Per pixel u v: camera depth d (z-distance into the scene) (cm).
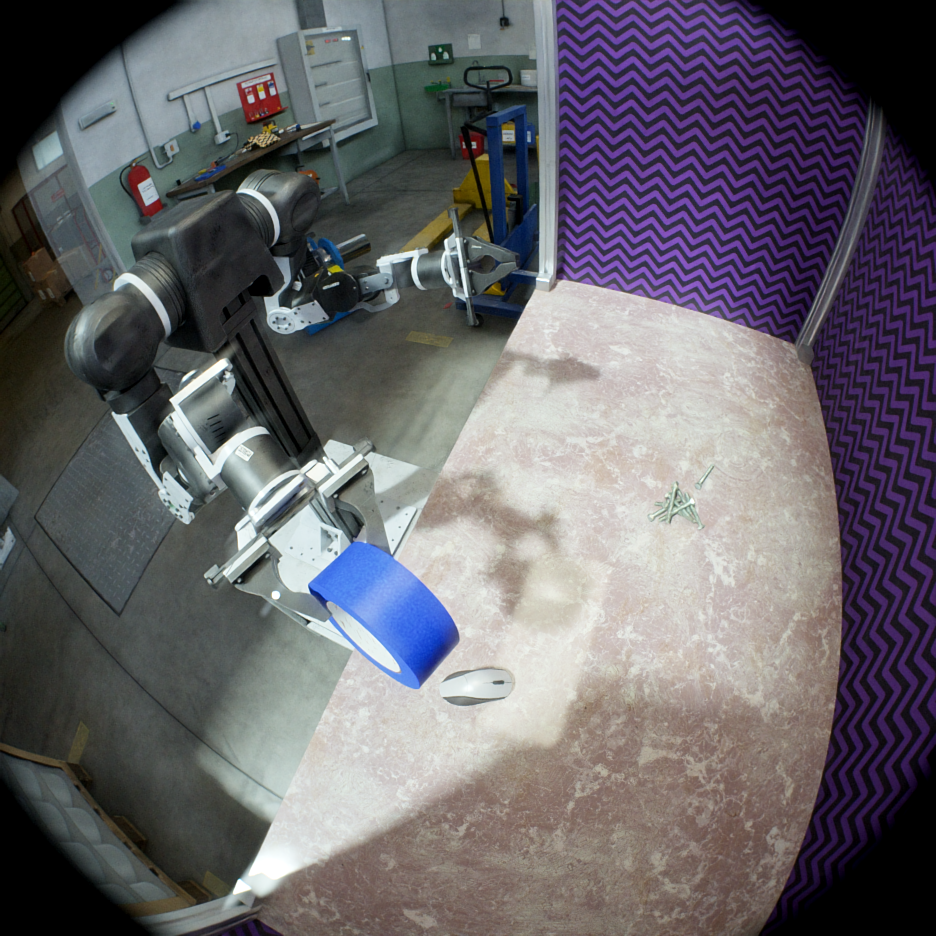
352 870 41.8
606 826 43.6
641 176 79.3
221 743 110.5
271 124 252.9
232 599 140.9
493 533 71.1
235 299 47.1
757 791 41.9
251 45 198.9
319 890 39.4
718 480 72.7
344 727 54.8
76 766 93.3
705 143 65.6
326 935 34.5
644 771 47.5
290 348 220.1
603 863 40.3
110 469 185.2
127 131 158.8
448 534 71.7
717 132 62.0
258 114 249.3
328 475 33.6
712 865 36.6
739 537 65.9
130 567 150.4
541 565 67.3
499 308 196.1
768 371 88.2
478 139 383.4
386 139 423.3
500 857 42.6
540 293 109.0
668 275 97.7
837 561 60.1
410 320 222.2
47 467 194.8
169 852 83.6
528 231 209.9
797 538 64.0
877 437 54.6
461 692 54.2
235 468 30.6
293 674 124.9
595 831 43.4
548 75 63.8
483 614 63.6
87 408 221.8
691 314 101.5
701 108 59.1
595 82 64.0
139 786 97.4
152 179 200.5
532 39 295.6
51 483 185.9
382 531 33.1
